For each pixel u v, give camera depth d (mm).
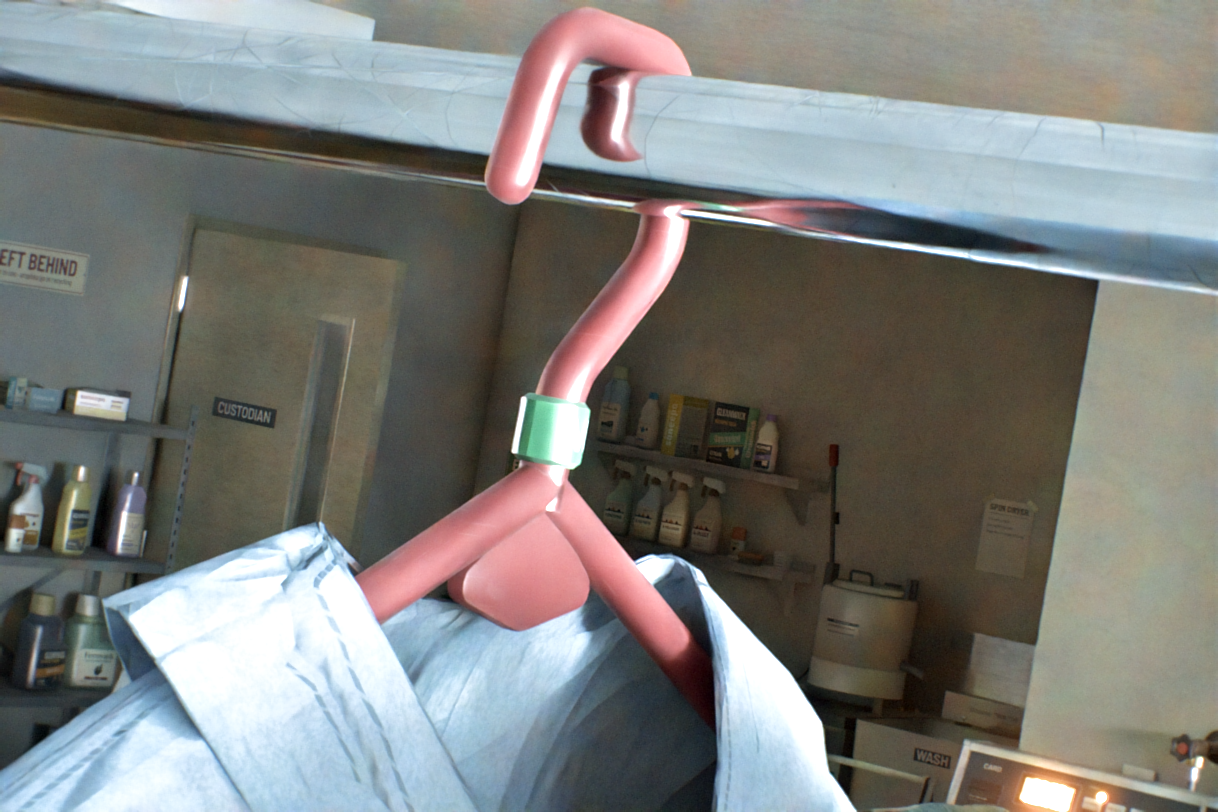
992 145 519
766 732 628
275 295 10022
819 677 10349
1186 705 6460
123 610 496
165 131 628
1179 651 6477
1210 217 495
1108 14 4047
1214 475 6462
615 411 11201
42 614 9700
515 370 11663
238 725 498
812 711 659
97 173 9930
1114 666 6557
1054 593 6646
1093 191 506
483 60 585
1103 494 6599
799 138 539
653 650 620
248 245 10128
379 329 9696
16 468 9843
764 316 11068
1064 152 512
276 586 518
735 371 11120
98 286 10009
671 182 555
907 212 528
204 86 616
